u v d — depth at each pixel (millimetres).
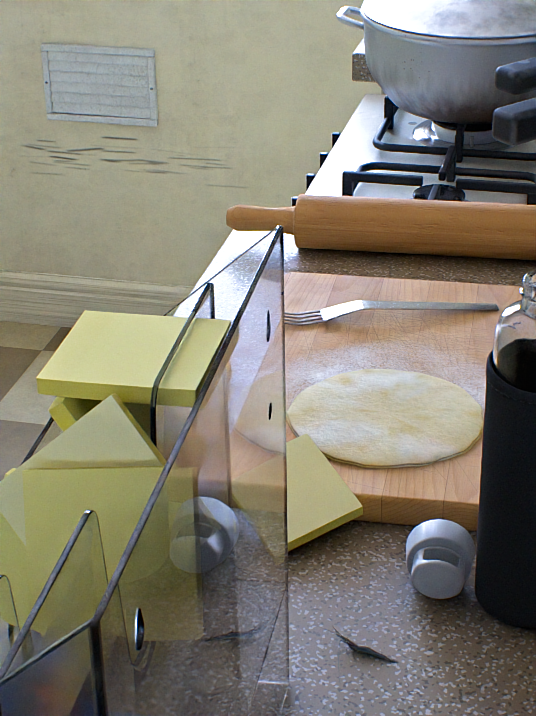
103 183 3219
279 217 1460
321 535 1040
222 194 3164
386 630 946
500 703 884
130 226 3251
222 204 3174
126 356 726
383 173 1679
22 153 3233
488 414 899
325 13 2936
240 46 3008
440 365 1209
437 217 1423
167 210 3212
